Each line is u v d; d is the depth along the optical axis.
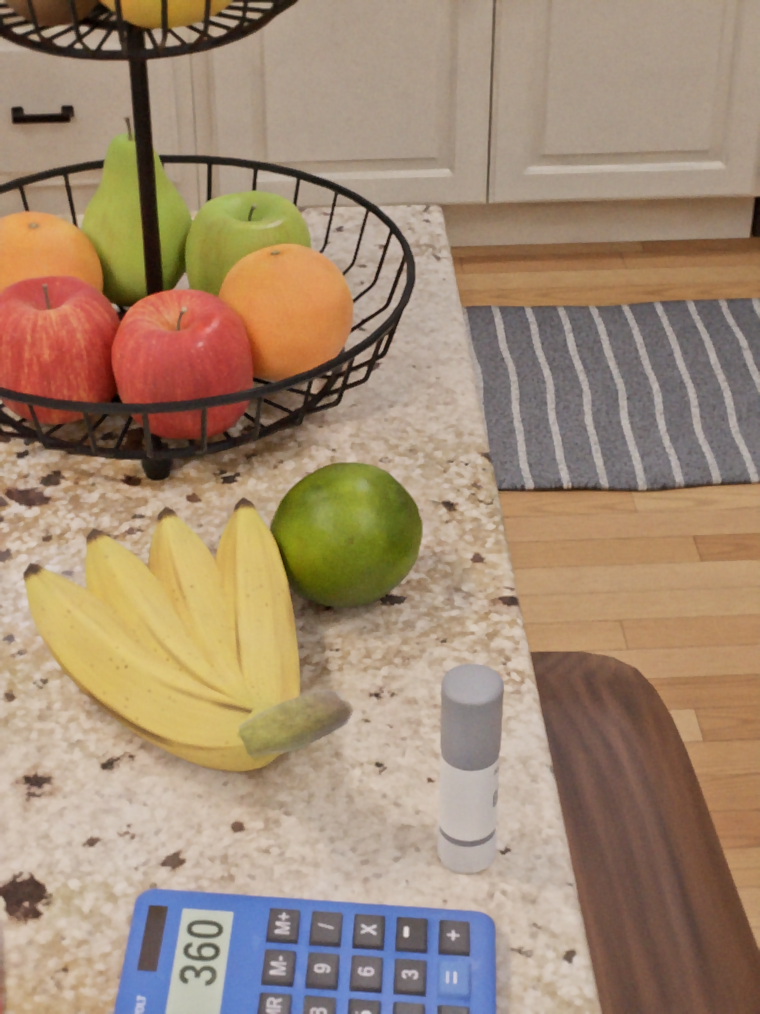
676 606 2.433
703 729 2.245
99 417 1.098
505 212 3.193
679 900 1.173
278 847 0.821
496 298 3.081
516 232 3.216
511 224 3.207
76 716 0.889
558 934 0.781
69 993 0.756
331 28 2.892
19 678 0.911
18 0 0.932
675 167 3.063
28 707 0.894
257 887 0.802
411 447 1.072
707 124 3.021
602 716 1.302
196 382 1.003
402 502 0.924
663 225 3.226
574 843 1.214
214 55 2.904
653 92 2.984
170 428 1.021
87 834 0.827
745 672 2.328
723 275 3.143
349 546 0.906
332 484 0.917
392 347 1.161
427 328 1.179
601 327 2.985
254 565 0.906
